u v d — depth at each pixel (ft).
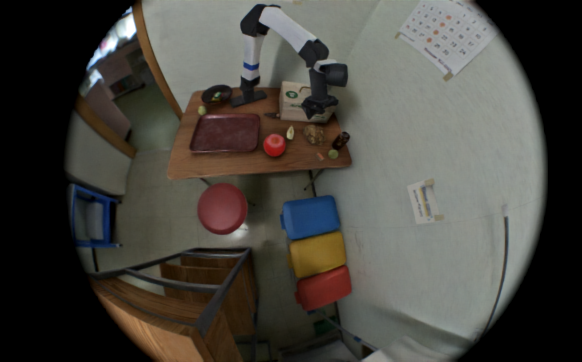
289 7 0.951
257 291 2.661
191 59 1.229
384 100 1.405
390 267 1.404
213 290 0.873
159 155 3.007
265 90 2.146
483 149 0.478
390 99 1.316
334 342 2.145
